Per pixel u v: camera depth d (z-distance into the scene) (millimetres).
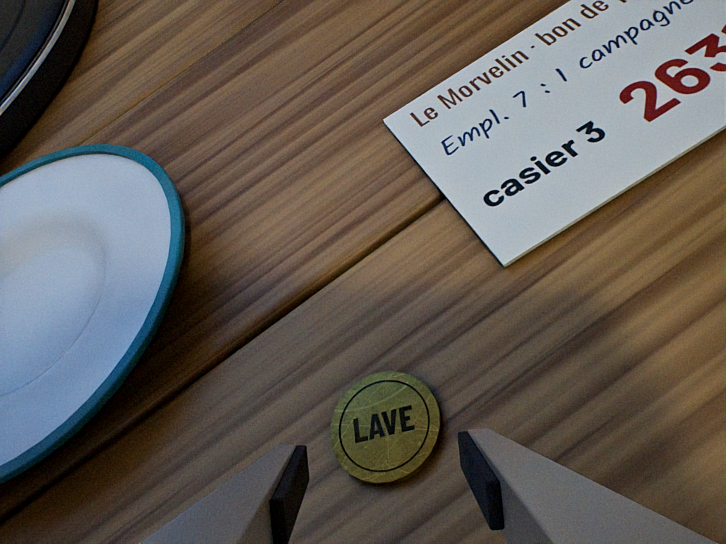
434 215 190
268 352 185
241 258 208
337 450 159
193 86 269
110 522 173
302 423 169
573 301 161
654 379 144
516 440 148
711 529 126
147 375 196
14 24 315
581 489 81
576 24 207
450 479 148
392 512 149
